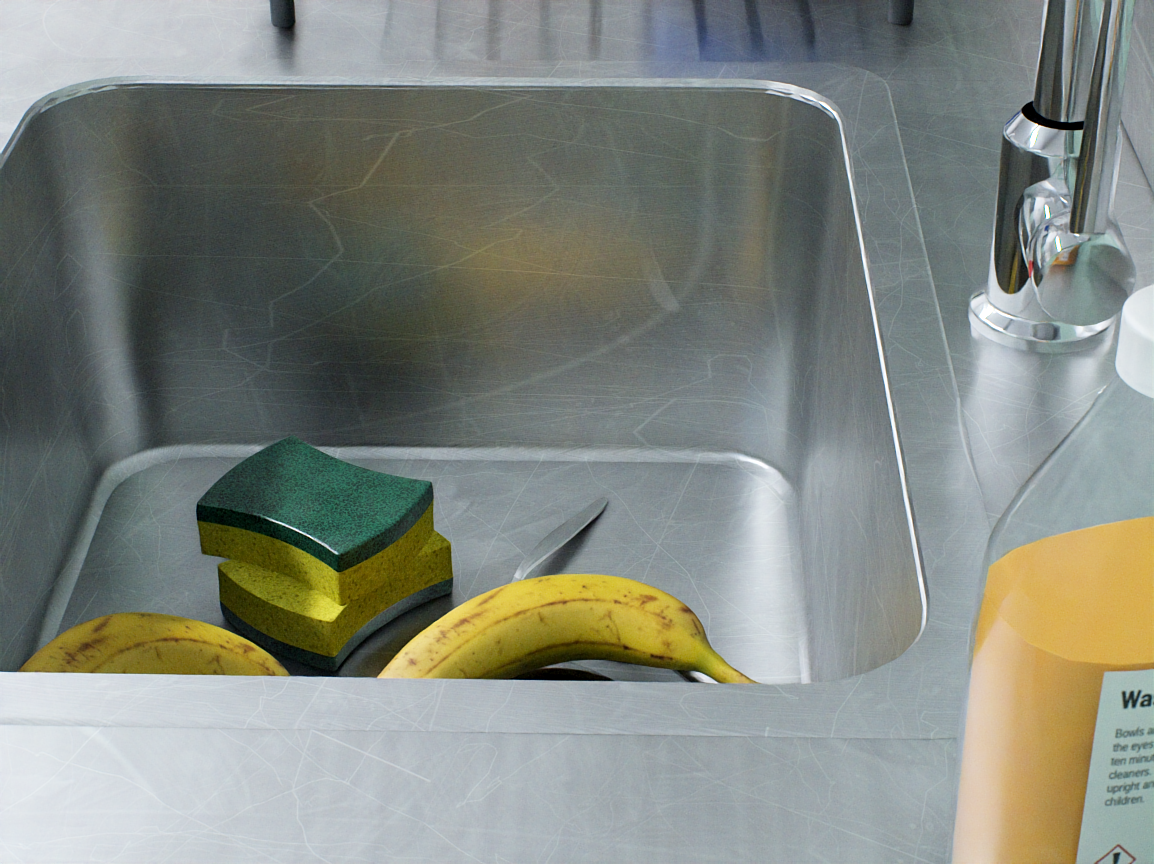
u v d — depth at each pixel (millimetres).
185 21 1118
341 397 1130
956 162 970
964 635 678
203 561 1062
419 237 1088
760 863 595
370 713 648
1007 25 1105
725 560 1060
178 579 1050
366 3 1137
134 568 1058
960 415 788
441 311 1106
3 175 979
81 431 1090
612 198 1075
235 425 1140
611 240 1086
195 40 1096
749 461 1130
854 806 614
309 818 612
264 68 1062
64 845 603
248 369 1125
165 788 623
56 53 1083
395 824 609
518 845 602
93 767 631
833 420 969
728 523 1087
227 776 627
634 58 1073
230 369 1125
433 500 1025
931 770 627
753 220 1076
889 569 774
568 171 1070
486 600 960
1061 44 785
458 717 647
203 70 1061
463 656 939
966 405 796
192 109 1062
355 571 980
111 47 1089
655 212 1078
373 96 1056
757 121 1054
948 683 658
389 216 1084
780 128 1051
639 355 1114
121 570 1056
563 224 1083
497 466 1132
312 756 634
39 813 614
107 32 1106
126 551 1070
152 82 1056
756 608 1027
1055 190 791
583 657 968
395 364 1121
